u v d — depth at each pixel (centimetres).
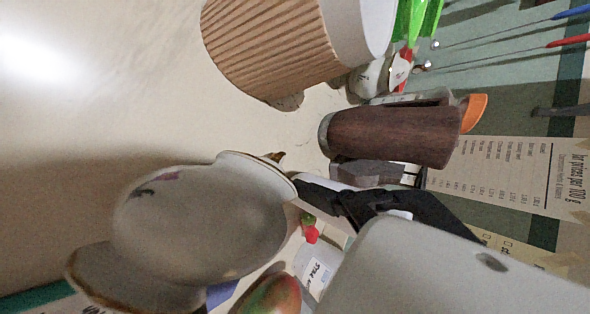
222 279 5.3
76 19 6.3
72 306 8.1
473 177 29.3
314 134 24.1
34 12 5.6
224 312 18.6
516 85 30.9
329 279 25.4
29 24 5.6
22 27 5.5
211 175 6.4
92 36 6.7
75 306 8.1
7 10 5.3
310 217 25.4
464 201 28.8
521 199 24.9
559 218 22.2
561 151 24.4
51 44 6.0
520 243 23.3
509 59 33.3
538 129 26.9
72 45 6.4
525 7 35.4
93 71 6.9
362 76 24.3
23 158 6.2
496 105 31.6
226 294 16.4
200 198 5.0
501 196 26.3
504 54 31.5
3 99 5.6
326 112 25.2
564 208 22.3
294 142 20.5
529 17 34.2
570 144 24.2
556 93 27.2
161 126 9.3
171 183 5.4
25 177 6.3
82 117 7.0
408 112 16.4
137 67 7.9
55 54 6.1
